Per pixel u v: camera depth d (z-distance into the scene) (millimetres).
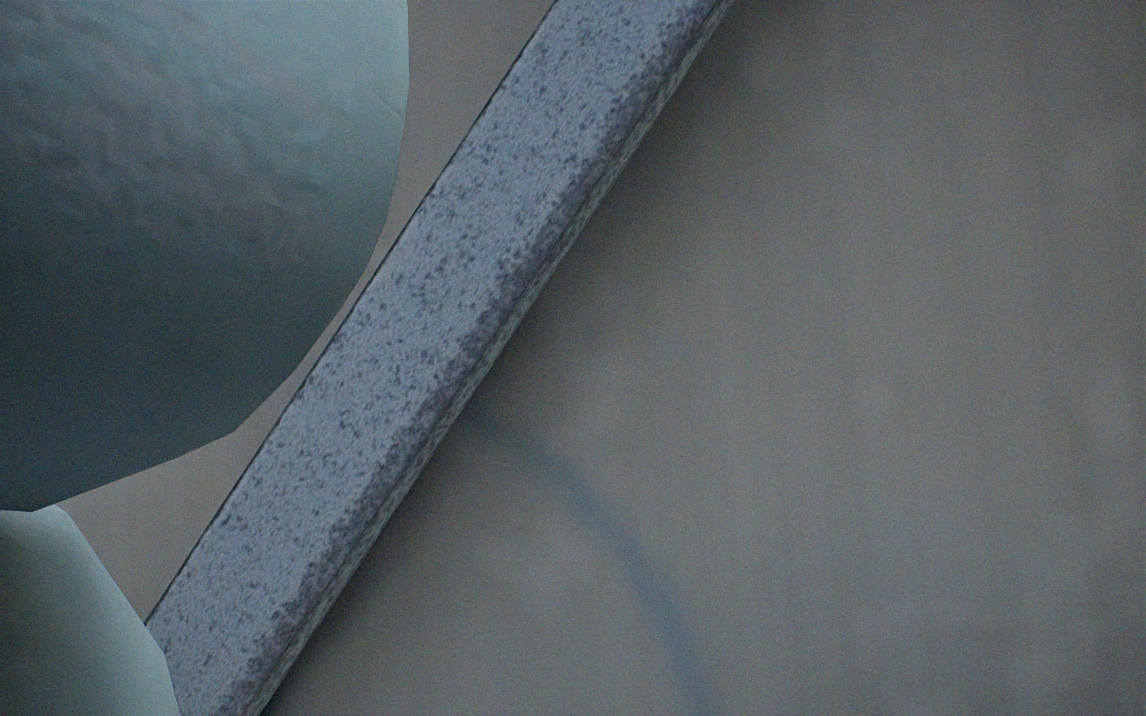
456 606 186
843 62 186
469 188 177
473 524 187
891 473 179
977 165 182
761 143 186
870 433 180
